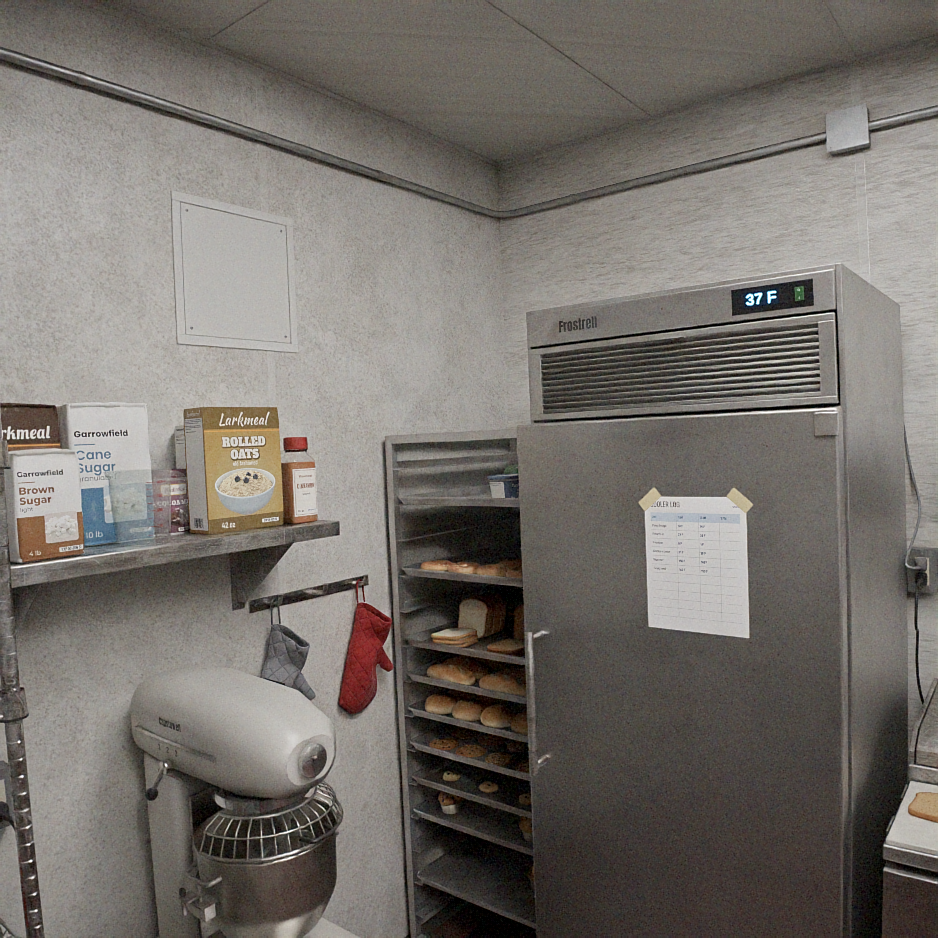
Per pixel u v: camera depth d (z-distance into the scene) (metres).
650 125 2.443
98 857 1.618
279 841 1.487
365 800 2.247
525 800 2.132
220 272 1.885
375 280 2.313
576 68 2.071
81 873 1.587
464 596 2.628
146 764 1.575
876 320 1.704
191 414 1.638
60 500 1.330
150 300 1.741
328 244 2.168
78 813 1.588
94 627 1.628
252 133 1.926
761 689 1.506
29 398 1.530
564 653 1.783
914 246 2.005
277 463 1.762
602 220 2.567
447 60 2.007
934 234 1.974
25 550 1.278
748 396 1.548
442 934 2.509
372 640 2.183
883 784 1.730
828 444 1.407
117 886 1.649
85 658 1.611
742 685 1.529
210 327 1.861
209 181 1.865
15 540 1.273
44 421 1.425
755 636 1.508
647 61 2.052
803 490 1.439
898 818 1.479
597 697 1.735
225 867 1.346
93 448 1.491
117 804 1.656
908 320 2.025
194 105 1.831
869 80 2.044
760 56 2.036
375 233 2.315
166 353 1.772
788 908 1.489
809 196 2.161
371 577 2.283
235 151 1.924
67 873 1.564
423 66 2.034
